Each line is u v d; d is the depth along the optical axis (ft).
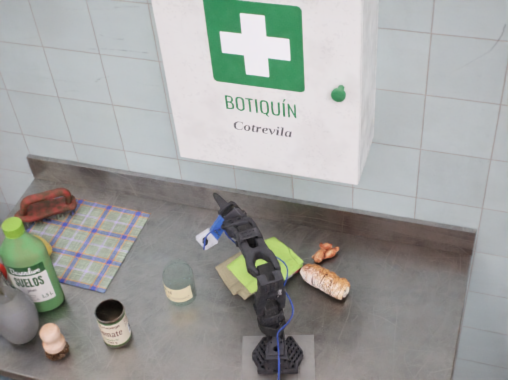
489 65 5.150
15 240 5.778
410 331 5.878
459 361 7.422
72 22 5.995
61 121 6.810
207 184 6.778
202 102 5.407
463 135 5.602
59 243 6.780
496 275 6.476
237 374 5.736
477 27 4.989
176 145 6.576
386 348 5.791
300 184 6.445
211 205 6.890
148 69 6.088
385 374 5.639
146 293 6.330
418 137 5.738
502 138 5.517
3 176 7.614
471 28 5.007
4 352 6.035
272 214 6.727
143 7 5.690
